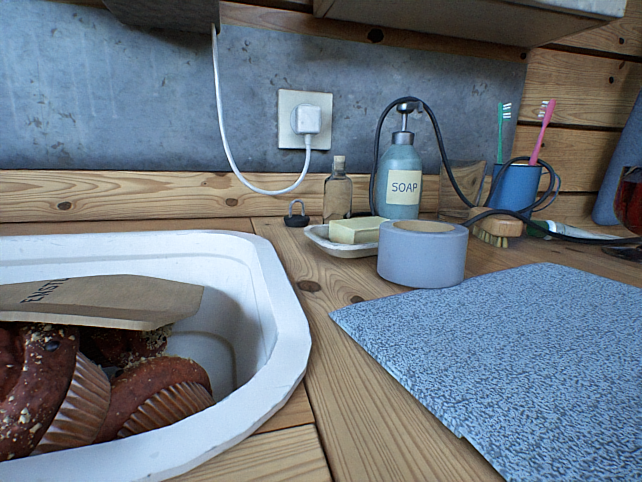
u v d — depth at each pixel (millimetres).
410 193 462
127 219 469
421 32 536
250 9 465
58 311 142
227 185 494
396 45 535
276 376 155
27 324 155
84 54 412
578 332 202
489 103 588
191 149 476
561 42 617
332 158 537
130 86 435
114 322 140
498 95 589
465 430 127
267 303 237
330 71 499
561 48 631
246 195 505
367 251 331
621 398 151
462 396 144
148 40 426
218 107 430
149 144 459
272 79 480
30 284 325
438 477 114
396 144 467
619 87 683
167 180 469
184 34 435
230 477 112
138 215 471
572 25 487
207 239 400
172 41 434
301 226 462
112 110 437
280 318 208
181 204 483
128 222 458
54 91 414
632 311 232
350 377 162
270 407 137
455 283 266
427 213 601
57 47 403
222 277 396
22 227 414
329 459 120
